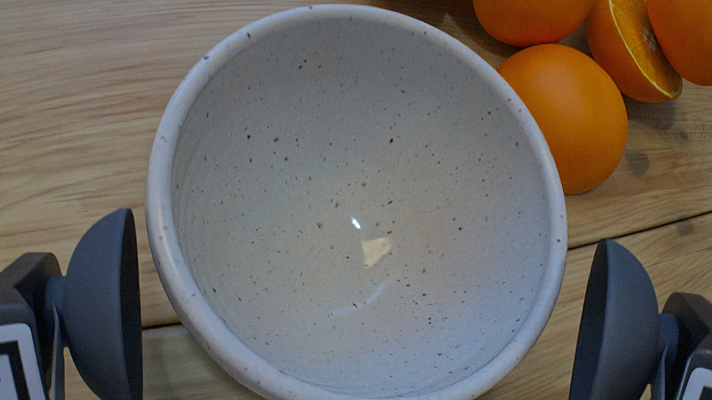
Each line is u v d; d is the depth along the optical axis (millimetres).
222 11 169
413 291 137
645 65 194
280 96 119
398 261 145
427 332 121
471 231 128
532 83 175
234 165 125
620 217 199
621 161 211
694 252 211
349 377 107
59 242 126
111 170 138
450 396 77
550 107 170
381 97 127
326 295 139
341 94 127
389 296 140
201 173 109
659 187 216
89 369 64
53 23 146
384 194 148
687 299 69
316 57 111
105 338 62
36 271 66
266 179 138
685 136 240
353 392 94
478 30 207
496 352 90
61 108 138
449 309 122
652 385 78
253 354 71
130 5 158
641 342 63
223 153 117
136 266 98
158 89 151
